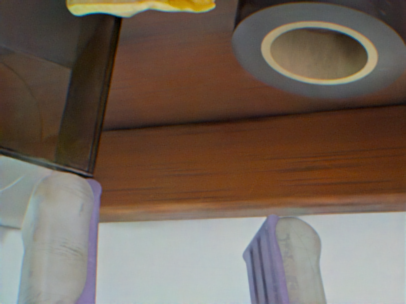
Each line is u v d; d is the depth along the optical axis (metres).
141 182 0.410
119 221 0.424
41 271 0.158
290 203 0.375
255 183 0.384
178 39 0.339
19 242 0.468
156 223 0.435
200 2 0.235
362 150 0.366
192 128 0.406
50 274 0.158
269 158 0.384
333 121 0.376
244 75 0.360
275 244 0.186
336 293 0.384
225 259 0.412
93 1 0.232
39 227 0.164
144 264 0.431
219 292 0.409
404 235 0.379
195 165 0.400
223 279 0.410
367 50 0.295
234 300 0.404
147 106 0.399
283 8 0.277
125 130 0.424
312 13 0.277
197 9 0.234
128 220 0.420
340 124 0.374
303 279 0.182
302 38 0.320
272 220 0.189
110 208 0.414
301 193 0.373
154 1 0.227
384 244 0.381
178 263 0.423
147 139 0.416
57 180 0.170
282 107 0.384
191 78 0.368
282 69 0.314
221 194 0.389
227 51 0.343
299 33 0.320
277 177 0.380
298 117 0.384
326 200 0.368
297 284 0.181
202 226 0.423
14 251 0.468
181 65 0.358
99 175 0.422
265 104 0.383
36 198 0.167
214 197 0.391
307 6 0.274
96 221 0.169
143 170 0.411
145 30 0.335
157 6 0.227
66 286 0.158
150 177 0.408
